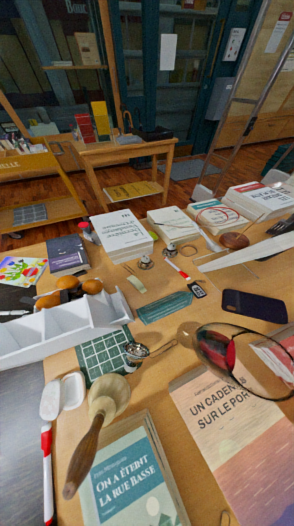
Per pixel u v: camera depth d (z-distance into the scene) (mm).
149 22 1458
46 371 288
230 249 472
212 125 2586
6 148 1036
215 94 2117
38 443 232
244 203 545
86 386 272
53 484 209
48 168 1040
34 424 245
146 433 205
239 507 174
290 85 2432
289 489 181
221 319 342
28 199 2055
